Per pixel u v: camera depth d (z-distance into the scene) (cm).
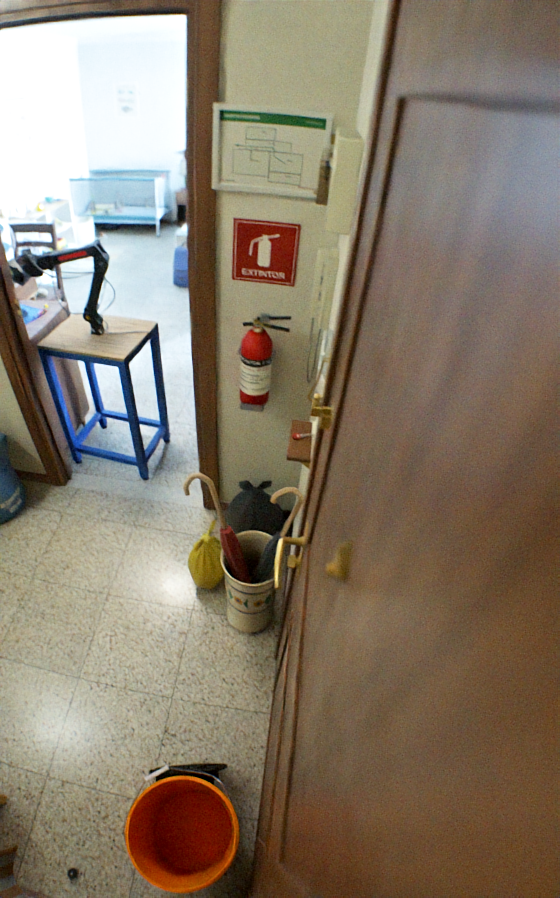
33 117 373.7
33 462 216.3
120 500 224.4
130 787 132.3
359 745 21.1
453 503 14.5
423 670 14.5
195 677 165.2
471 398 14.0
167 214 556.2
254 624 174.8
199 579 181.7
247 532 162.3
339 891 18.2
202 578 181.6
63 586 185.8
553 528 8.5
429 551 16.2
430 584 15.5
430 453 17.8
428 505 17.2
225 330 153.3
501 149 12.2
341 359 64.6
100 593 186.1
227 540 147.1
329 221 81.8
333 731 28.8
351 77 93.6
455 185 17.1
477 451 13.1
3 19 82.3
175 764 140.4
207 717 154.4
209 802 131.3
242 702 160.0
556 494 8.5
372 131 47.0
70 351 182.1
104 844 117.2
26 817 118.4
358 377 43.2
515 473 10.5
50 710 147.0
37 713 145.3
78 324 198.2
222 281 140.0
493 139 12.9
